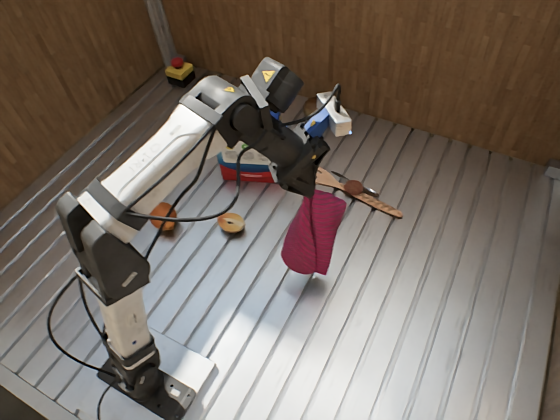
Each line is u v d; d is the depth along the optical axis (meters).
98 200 0.481
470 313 0.896
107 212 0.473
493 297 0.903
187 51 1.443
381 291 0.923
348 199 1.085
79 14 1.123
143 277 0.549
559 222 1.014
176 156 0.504
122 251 0.493
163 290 0.946
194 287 0.949
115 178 0.494
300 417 0.773
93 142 1.259
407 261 0.966
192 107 0.519
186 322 0.897
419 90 1.138
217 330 0.883
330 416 0.772
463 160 1.154
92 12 1.157
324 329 0.876
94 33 1.187
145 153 0.503
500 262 0.954
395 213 1.035
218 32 1.315
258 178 1.119
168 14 1.355
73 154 1.230
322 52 1.193
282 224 1.045
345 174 1.154
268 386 0.810
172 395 0.782
